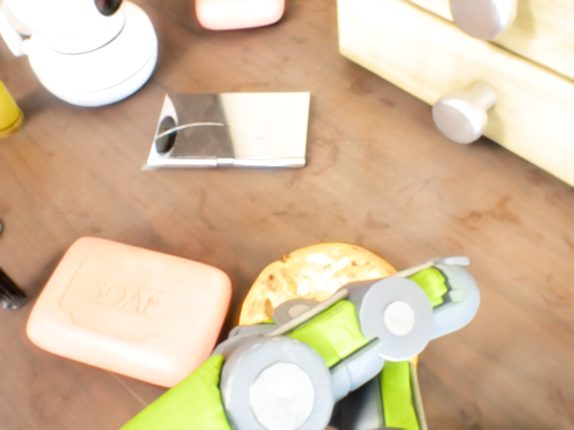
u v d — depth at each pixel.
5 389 0.301
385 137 0.369
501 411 0.272
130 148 0.385
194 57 0.429
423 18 0.328
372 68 0.389
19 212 0.364
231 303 0.316
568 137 0.307
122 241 0.345
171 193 0.361
